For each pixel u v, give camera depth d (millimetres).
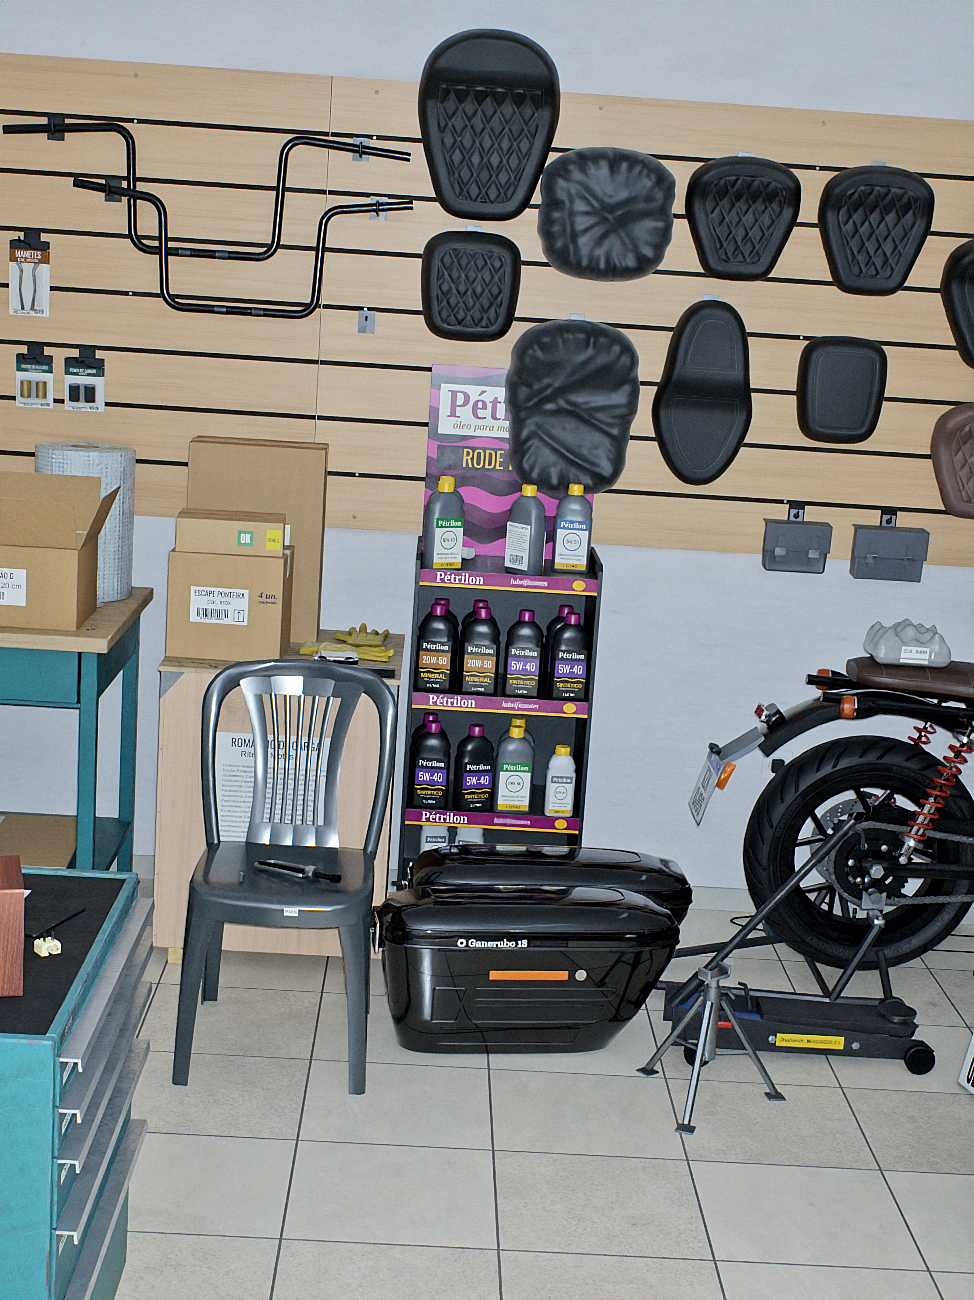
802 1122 4200
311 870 4240
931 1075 4499
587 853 4805
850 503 5320
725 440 5196
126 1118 3062
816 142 5123
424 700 5032
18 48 5055
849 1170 3987
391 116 5086
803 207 5156
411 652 5008
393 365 5236
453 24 5066
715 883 5560
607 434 5125
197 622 4808
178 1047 4171
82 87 5055
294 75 5060
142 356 5199
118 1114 2814
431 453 5256
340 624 5383
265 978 4823
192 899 4164
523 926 4372
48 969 2641
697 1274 3530
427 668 5058
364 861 4400
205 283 5164
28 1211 2437
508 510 5292
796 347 5231
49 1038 2402
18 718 5419
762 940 5207
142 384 5214
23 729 5425
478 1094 4232
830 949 4934
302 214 5133
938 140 5128
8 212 5116
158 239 5156
